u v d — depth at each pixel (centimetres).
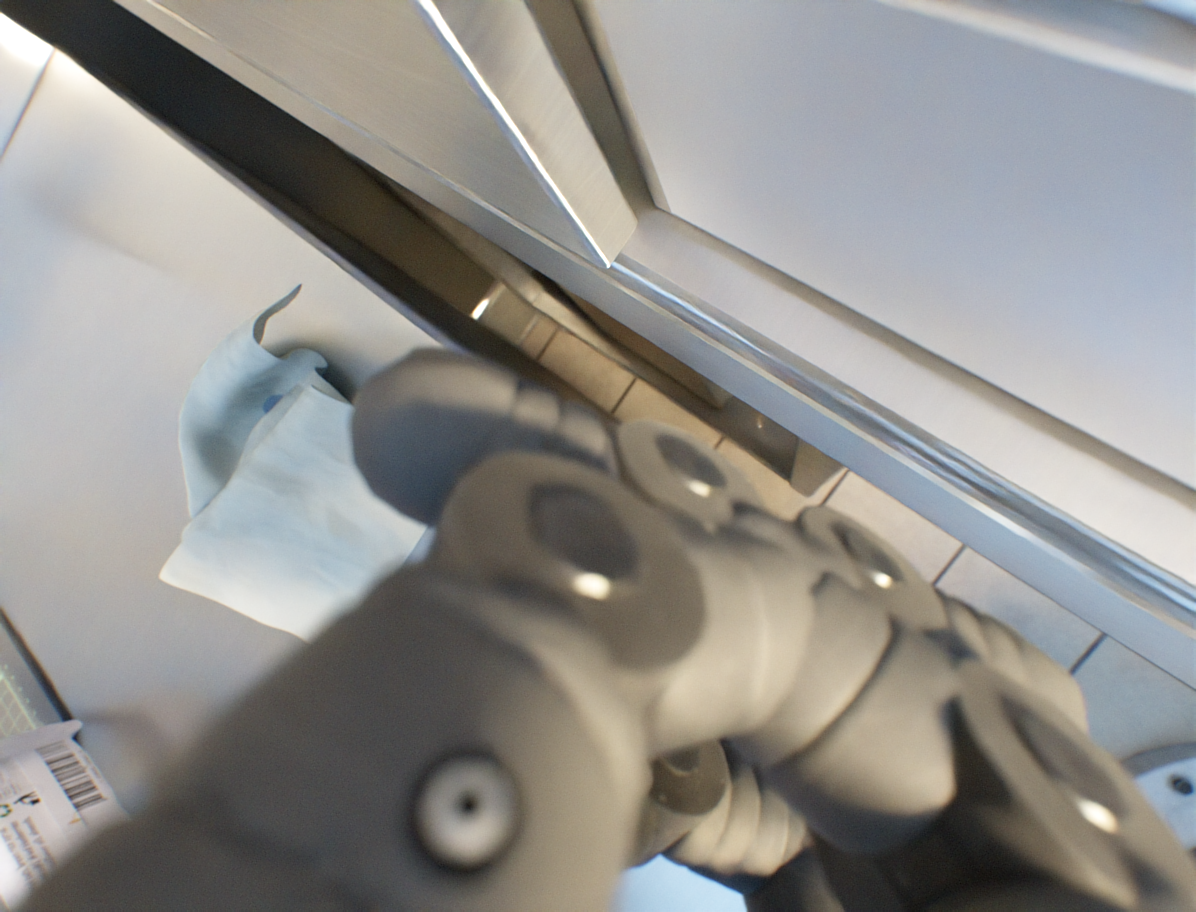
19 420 34.9
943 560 84.9
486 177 9.9
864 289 8.1
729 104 6.1
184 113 51.0
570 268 12.7
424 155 11.8
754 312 9.8
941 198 5.3
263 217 29.2
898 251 6.6
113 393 32.0
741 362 10.2
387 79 8.1
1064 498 8.0
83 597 30.8
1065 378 6.8
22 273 36.7
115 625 29.6
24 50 37.2
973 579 83.3
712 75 5.8
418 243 80.9
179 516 28.9
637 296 11.1
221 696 26.4
